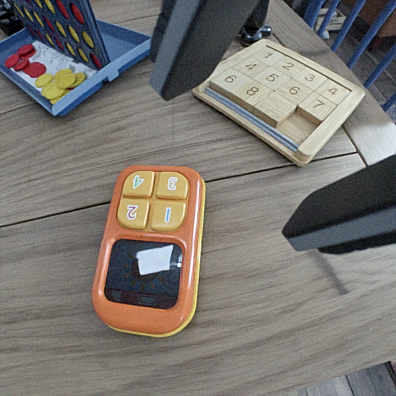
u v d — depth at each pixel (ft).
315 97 0.771
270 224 0.652
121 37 1.114
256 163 0.738
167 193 0.597
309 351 0.503
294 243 0.214
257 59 0.879
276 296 0.569
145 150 0.784
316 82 0.807
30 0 0.862
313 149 0.669
